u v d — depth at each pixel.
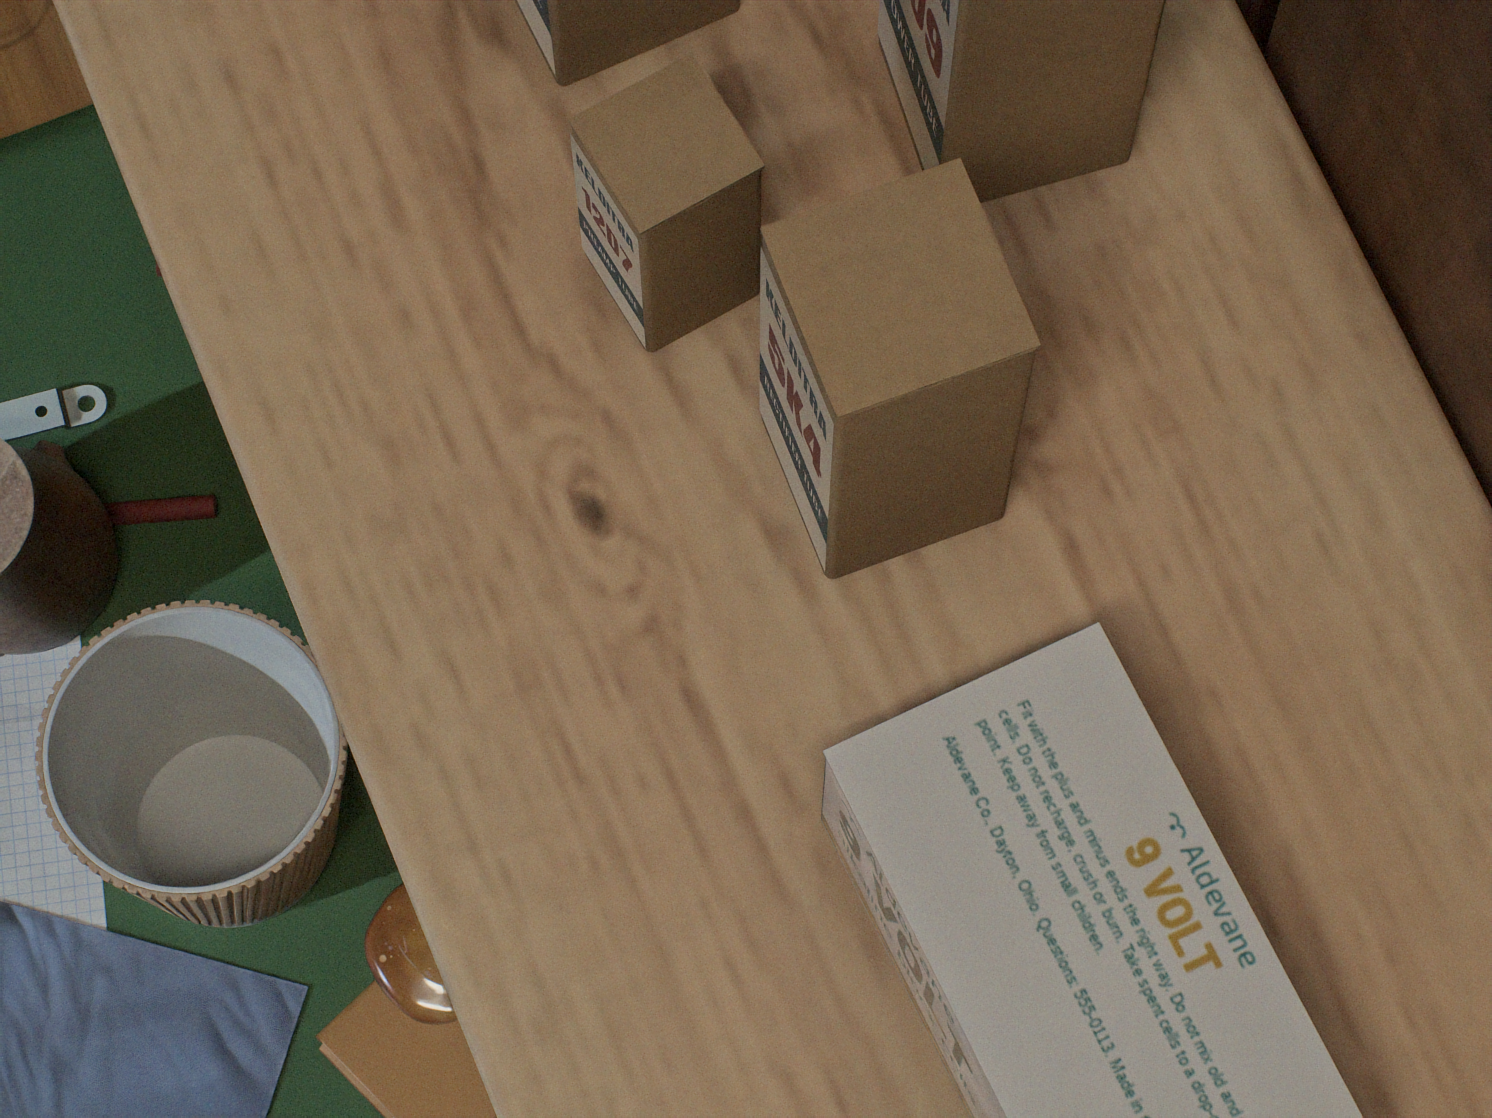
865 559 0.824
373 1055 1.338
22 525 1.299
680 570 0.830
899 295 0.739
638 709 0.820
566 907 0.806
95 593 1.368
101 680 1.297
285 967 1.359
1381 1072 0.796
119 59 0.868
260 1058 1.347
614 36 0.854
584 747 0.817
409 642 0.825
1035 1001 0.746
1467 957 0.804
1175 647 0.825
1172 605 0.828
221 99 0.865
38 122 1.464
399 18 0.872
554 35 0.841
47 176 1.455
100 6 0.872
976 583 0.830
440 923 0.805
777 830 0.812
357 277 0.851
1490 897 0.808
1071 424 0.841
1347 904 0.807
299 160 0.860
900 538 0.819
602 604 0.828
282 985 1.355
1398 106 0.802
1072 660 0.768
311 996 1.355
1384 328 0.849
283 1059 1.347
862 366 0.735
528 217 0.856
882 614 0.827
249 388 0.843
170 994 1.354
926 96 0.825
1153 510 0.835
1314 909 0.807
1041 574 0.830
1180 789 0.759
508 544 0.832
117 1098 1.342
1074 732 0.763
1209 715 0.820
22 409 1.419
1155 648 0.825
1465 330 0.816
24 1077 1.344
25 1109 1.340
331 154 0.861
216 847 1.369
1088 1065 0.742
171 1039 1.349
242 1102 1.342
